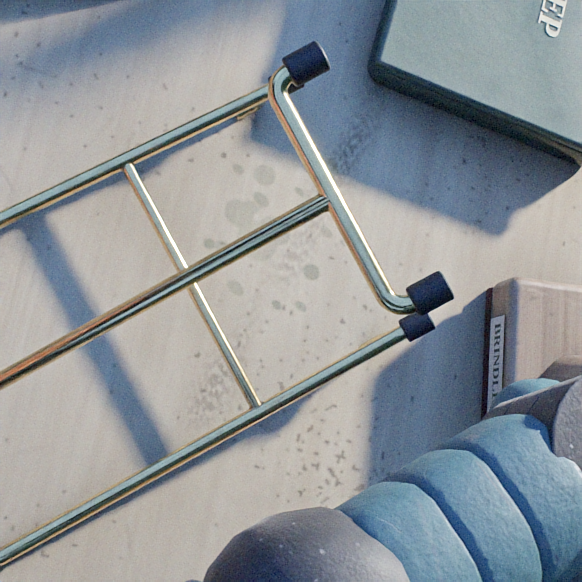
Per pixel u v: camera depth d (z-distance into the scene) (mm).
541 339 315
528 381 177
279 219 237
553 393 119
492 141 342
